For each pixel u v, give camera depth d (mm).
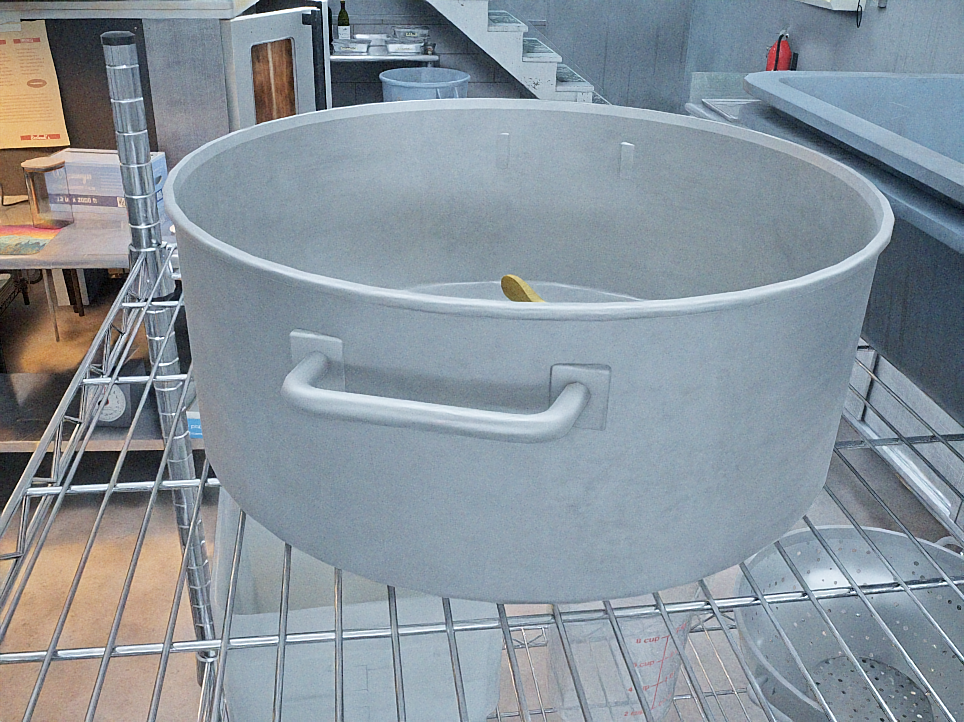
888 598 981
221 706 996
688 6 6682
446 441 347
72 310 4414
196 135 3134
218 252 360
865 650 957
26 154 3119
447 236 670
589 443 344
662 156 616
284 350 360
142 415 3036
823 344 375
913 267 532
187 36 2983
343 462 368
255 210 557
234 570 399
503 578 373
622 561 375
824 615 383
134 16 2946
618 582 380
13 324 4258
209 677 951
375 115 608
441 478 355
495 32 5716
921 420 532
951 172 462
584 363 328
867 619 975
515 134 641
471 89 6713
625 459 351
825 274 350
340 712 332
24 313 4370
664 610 384
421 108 621
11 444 2872
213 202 509
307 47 3360
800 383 375
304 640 370
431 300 318
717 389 348
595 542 367
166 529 2929
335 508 381
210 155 500
